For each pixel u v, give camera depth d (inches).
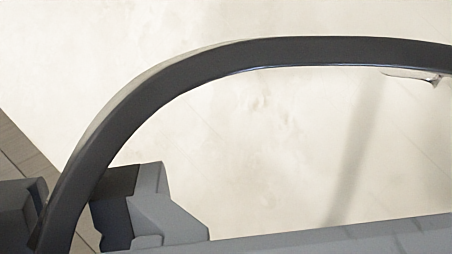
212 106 10.77
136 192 5.14
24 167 51.55
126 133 4.81
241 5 10.58
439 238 3.49
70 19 11.35
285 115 10.47
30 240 5.39
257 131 10.60
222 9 10.66
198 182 10.89
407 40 5.24
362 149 10.19
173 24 10.88
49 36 11.47
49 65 11.49
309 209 10.44
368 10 10.07
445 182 9.89
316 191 10.40
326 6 10.23
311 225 10.44
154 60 10.99
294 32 10.38
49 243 4.80
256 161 10.62
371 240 3.55
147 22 11.00
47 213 4.78
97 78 11.27
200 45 10.78
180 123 10.92
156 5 10.94
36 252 4.83
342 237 3.63
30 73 11.59
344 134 10.25
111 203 5.14
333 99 10.27
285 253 3.55
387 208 10.13
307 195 10.43
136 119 4.82
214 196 10.83
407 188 10.04
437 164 9.91
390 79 10.03
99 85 11.27
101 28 11.21
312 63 5.11
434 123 9.90
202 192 10.88
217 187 10.81
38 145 11.61
